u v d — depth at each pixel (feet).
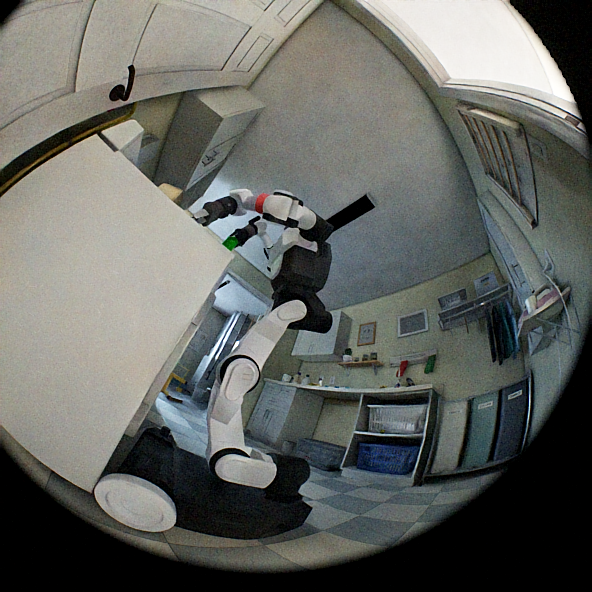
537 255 1.183
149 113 2.641
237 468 1.074
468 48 1.656
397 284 7.875
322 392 5.918
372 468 2.283
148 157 3.347
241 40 2.216
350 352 7.716
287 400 6.240
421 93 3.352
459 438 1.345
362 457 2.957
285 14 2.105
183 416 4.775
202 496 0.655
